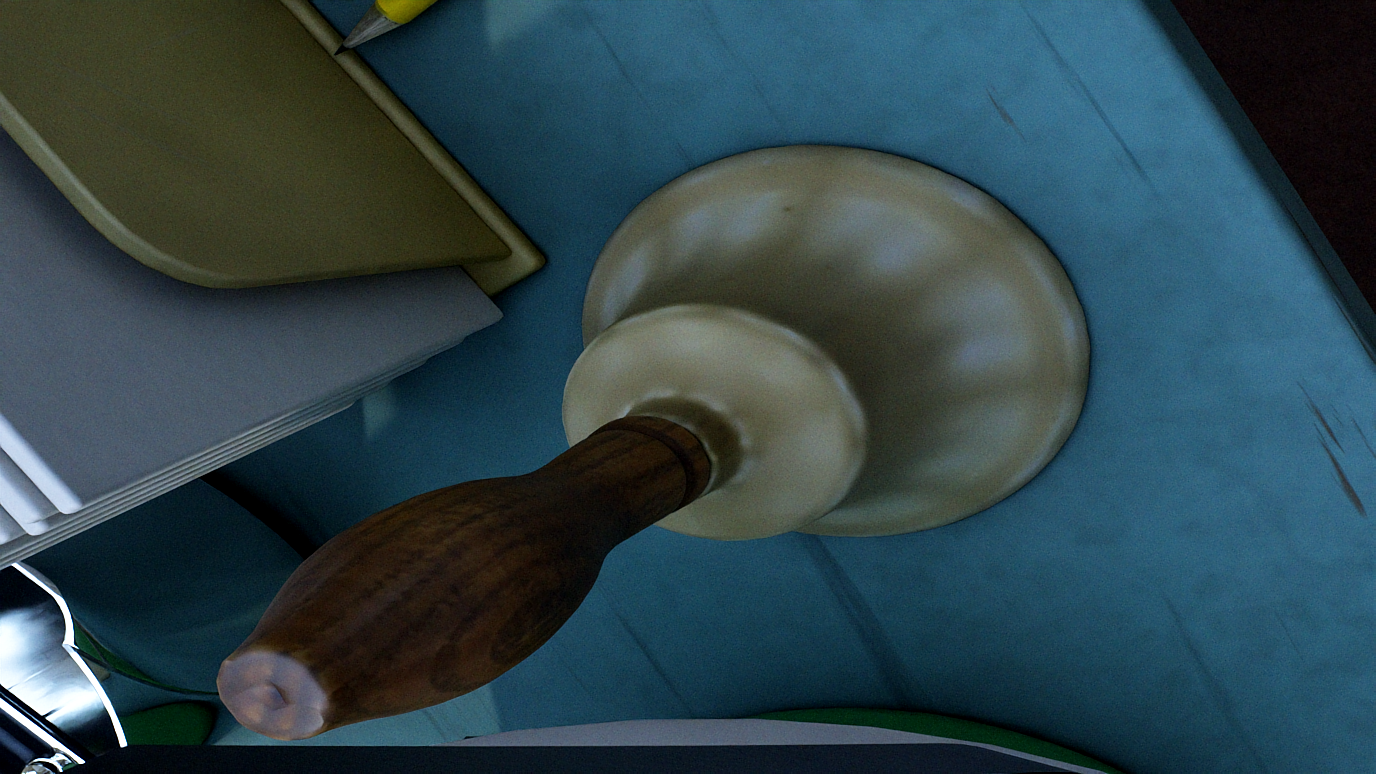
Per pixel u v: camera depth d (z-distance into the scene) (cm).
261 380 29.4
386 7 33.6
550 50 33.8
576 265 35.1
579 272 35.1
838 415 28.4
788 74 32.5
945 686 35.6
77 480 25.5
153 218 28.3
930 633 35.3
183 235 28.6
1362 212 102.1
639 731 10.3
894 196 31.6
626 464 25.9
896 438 29.7
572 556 23.1
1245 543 32.7
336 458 38.3
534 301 35.6
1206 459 32.4
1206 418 32.1
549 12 33.5
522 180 34.8
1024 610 34.5
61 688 41.2
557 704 38.6
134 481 26.3
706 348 28.5
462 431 37.1
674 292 29.9
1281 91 101.3
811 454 28.5
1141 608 33.7
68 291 27.6
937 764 9.3
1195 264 31.3
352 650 20.1
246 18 33.4
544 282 35.4
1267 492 32.2
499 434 36.9
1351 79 99.9
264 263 29.5
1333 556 32.2
